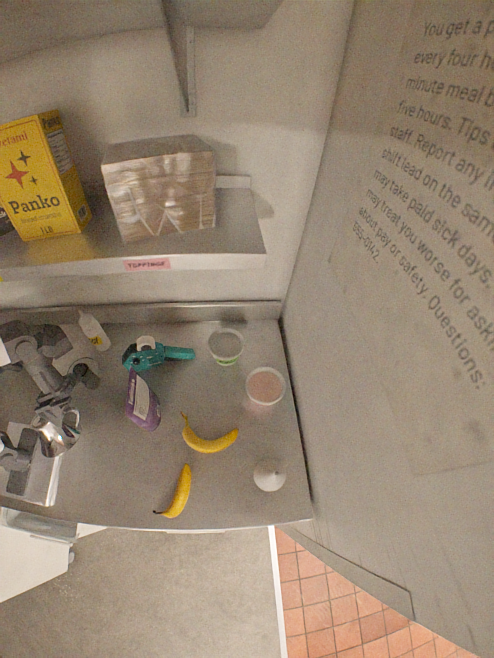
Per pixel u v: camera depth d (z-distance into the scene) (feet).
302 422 2.237
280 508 1.724
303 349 2.228
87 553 3.012
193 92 1.165
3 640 1.550
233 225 1.330
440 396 0.693
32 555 1.982
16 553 1.751
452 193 0.593
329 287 1.639
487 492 0.454
